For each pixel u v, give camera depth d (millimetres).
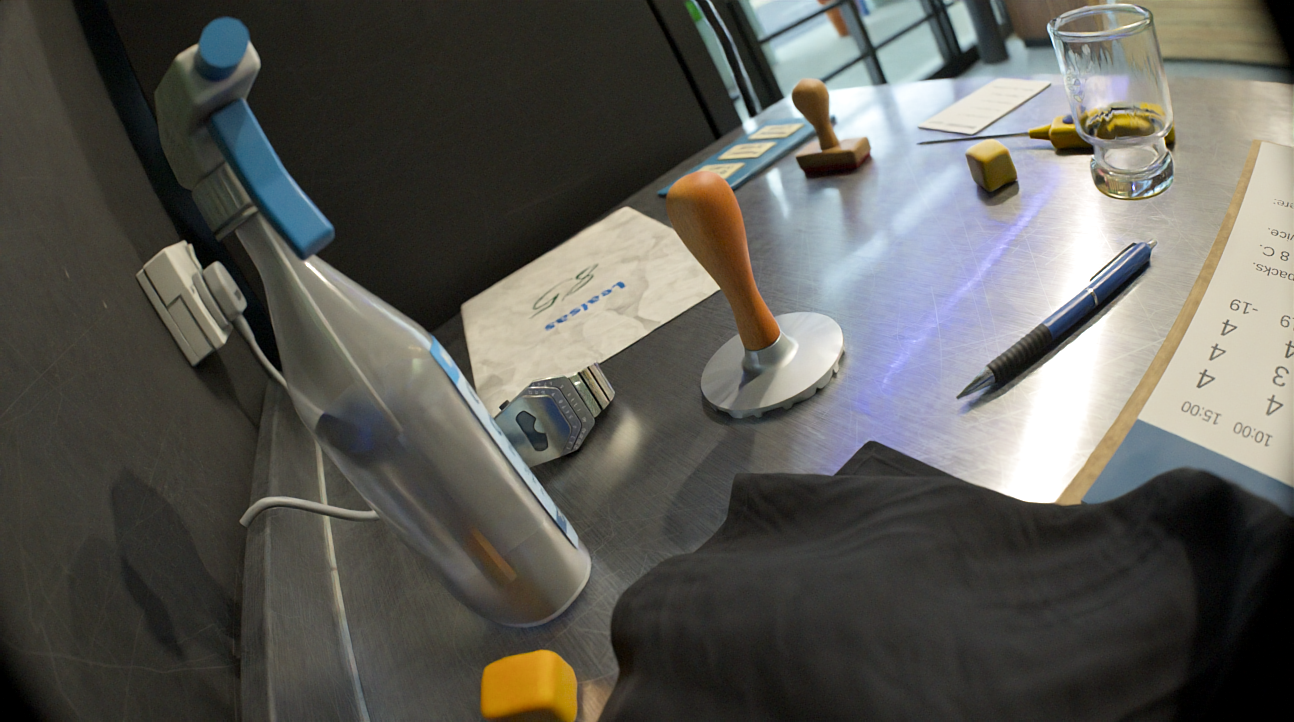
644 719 149
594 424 362
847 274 367
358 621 295
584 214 771
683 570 202
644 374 384
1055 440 193
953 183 394
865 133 553
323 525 396
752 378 314
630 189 792
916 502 184
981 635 126
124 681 132
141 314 361
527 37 703
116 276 344
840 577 158
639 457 317
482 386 473
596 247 626
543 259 674
